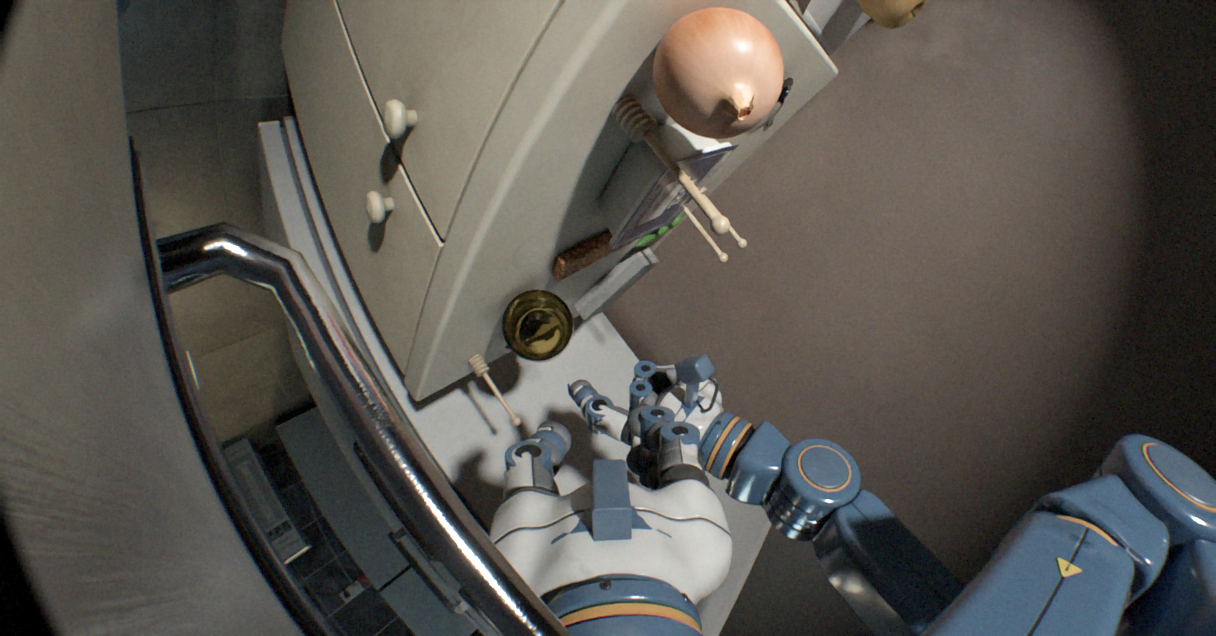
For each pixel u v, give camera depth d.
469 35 0.214
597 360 0.990
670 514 0.148
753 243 0.889
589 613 0.093
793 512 0.282
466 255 0.269
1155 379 0.561
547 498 0.147
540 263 0.379
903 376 0.823
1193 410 0.522
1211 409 0.498
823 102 0.735
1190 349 0.511
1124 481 0.145
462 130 0.240
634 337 1.130
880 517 0.261
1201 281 0.477
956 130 0.643
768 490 0.305
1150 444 0.160
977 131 0.627
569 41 0.177
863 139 0.724
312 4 0.353
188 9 0.291
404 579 1.598
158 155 0.393
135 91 0.276
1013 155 0.609
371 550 1.563
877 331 0.822
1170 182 0.474
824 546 0.267
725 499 0.999
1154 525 0.112
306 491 1.779
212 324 0.809
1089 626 0.073
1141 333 0.563
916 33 0.619
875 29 0.648
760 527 1.015
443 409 0.648
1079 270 0.602
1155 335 0.548
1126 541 0.105
